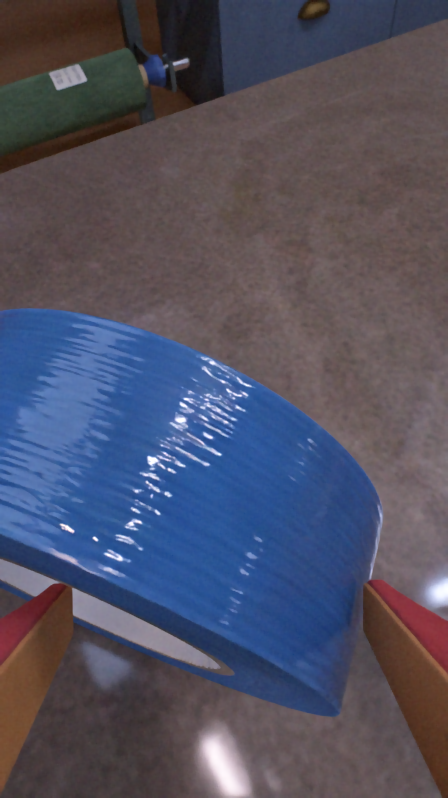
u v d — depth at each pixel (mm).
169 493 98
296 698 132
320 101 409
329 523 115
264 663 101
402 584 213
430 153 365
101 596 108
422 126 383
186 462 101
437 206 335
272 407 113
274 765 183
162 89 1847
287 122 396
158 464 99
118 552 91
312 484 113
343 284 304
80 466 97
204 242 330
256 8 1389
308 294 301
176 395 107
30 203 362
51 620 108
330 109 402
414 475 238
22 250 336
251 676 129
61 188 369
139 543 92
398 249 316
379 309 292
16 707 89
